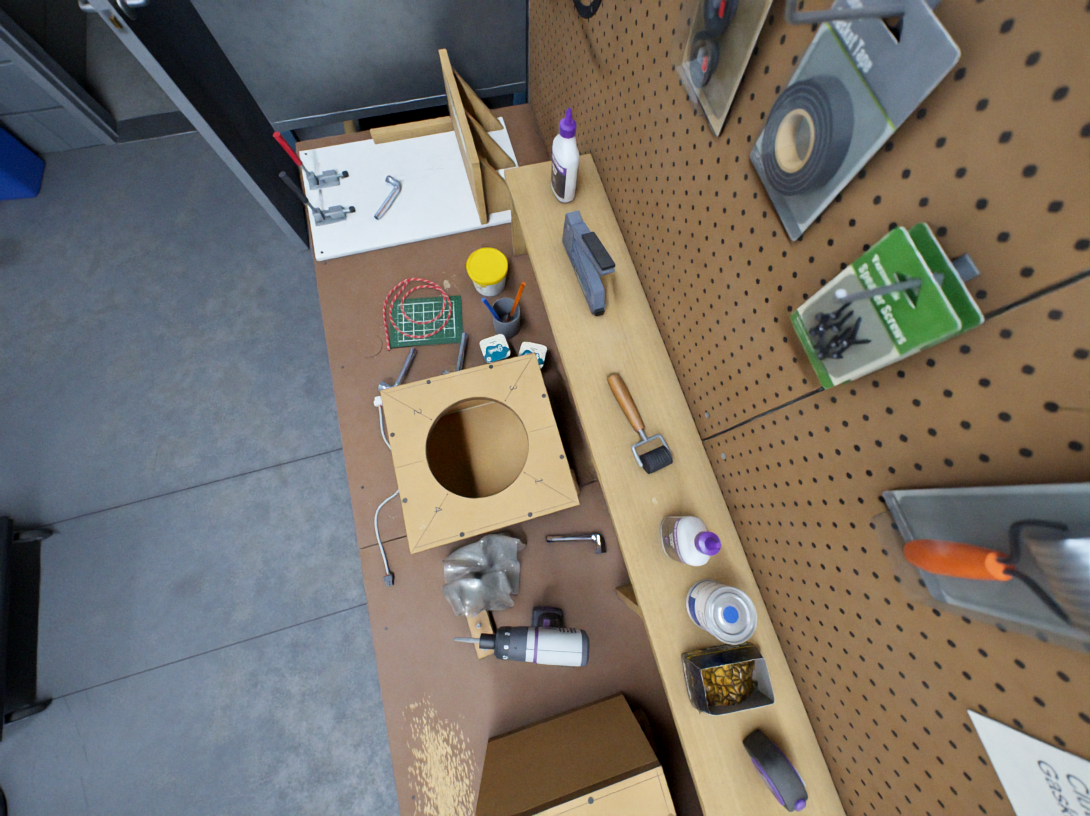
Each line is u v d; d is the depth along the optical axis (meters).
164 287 1.947
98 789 1.425
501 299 0.968
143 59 1.181
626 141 0.696
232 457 1.750
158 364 1.844
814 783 0.576
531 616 0.861
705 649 0.606
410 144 1.165
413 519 0.693
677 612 0.628
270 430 1.789
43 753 1.444
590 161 0.856
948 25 0.250
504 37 1.135
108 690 1.504
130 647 1.544
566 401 0.993
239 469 1.738
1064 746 0.288
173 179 2.112
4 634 1.420
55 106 1.943
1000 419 0.276
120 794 1.424
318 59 1.064
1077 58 0.205
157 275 1.962
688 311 0.639
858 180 0.328
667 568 0.644
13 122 1.960
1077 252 0.222
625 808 0.566
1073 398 0.238
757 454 0.557
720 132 0.468
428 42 1.096
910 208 0.297
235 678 1.533
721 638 0.560
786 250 0.418
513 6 1.073
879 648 0.433
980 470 0.296
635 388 0.724
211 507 1.692
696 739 0.584
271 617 1.594
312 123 1.209
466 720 0.805
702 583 0.625
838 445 0.417
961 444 0.304
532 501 0.711
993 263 0.258
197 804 1.427
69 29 2.235
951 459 0.313
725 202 0.490
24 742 1.450
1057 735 0.291
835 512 0.444
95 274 1.948
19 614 1.555
